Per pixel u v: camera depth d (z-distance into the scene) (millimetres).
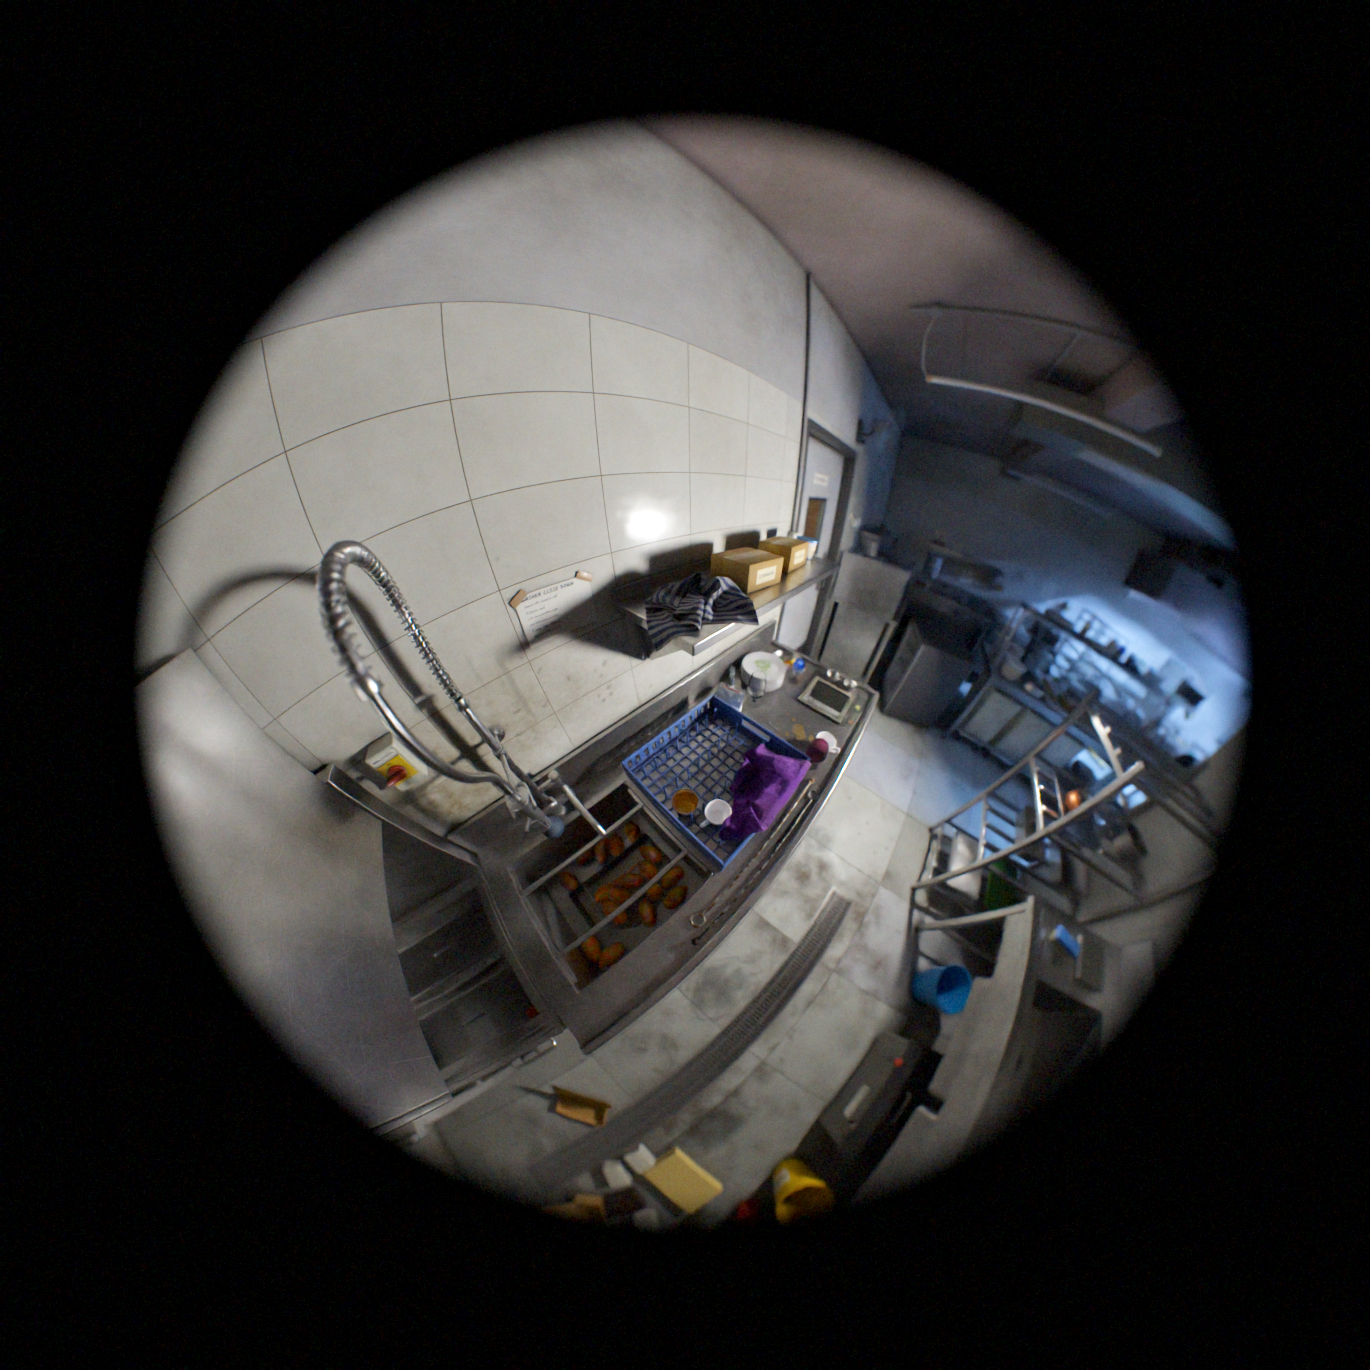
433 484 281
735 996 767
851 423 1191
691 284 289
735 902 605
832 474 1466
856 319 579
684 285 285
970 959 588
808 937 972
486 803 654
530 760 732
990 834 1142
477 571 422
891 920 941
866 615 2165
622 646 819
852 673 2549
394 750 355
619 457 510
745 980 830
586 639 709
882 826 1413
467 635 460
